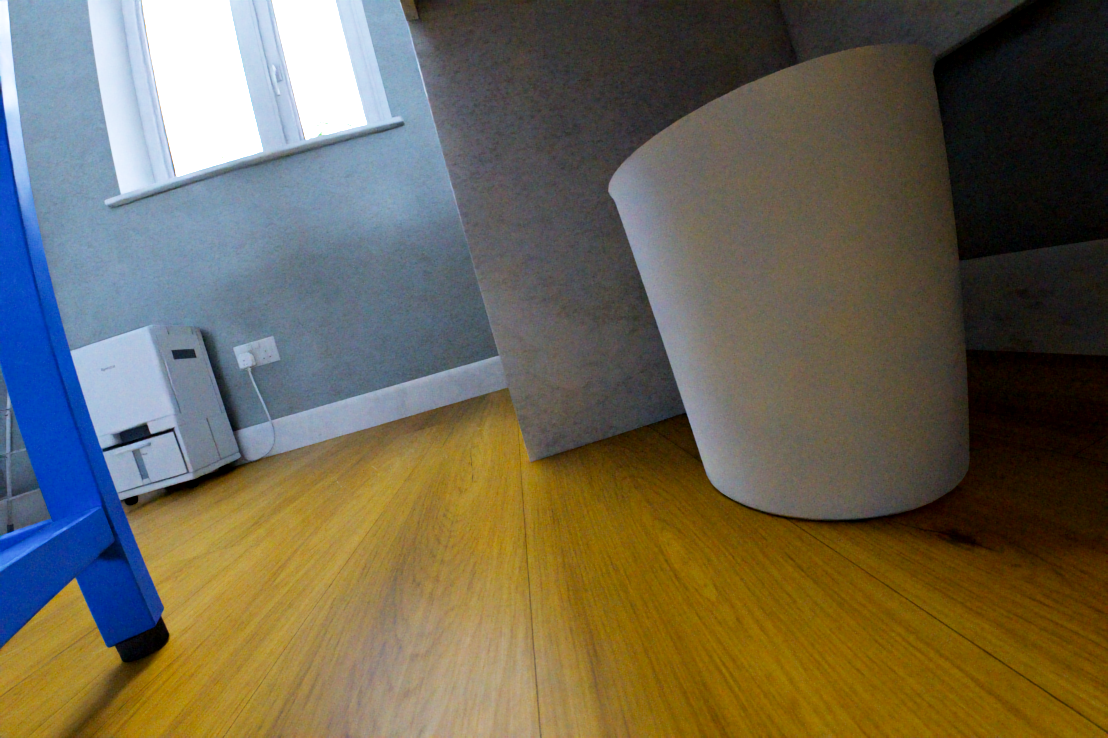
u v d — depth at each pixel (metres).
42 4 1.109
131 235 1.208
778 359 0.236
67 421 0.274
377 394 1.330
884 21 0.418
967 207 0.438
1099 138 0.299
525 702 0.182
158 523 0.743
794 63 0.559
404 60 1.298
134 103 1.316
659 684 0.174
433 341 1.359
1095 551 0.157
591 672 0.190
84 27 1.140
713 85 0.544
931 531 0.211
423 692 0.202
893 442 0.223
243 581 0.391
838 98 0.192
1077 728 0.100
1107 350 0.329
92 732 0.208
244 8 1.363
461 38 0.497
